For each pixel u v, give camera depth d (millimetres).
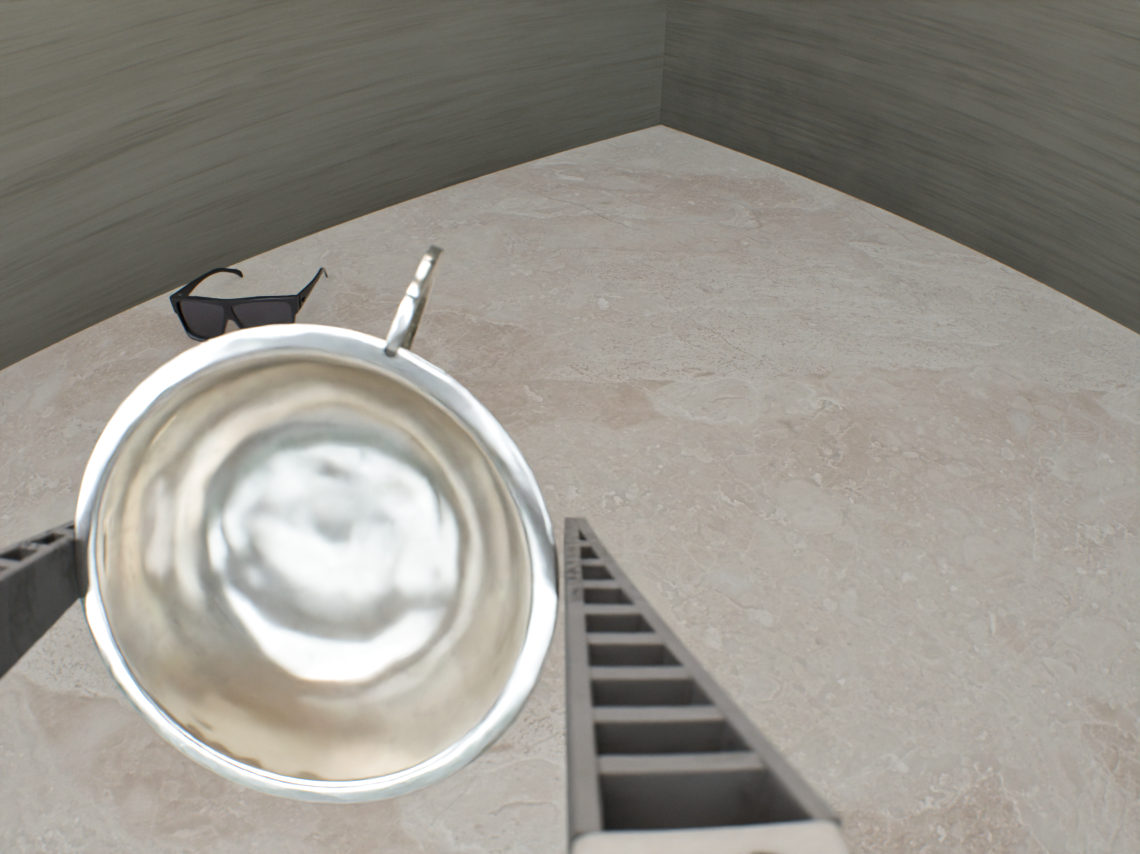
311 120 1128
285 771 134
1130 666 441
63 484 565
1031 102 1067
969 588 506
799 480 593
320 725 151
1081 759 391
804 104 1407
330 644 166
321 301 791
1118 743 396
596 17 1418
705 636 480
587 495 578
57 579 115
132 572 137
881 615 491
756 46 1421
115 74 863
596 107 1547
